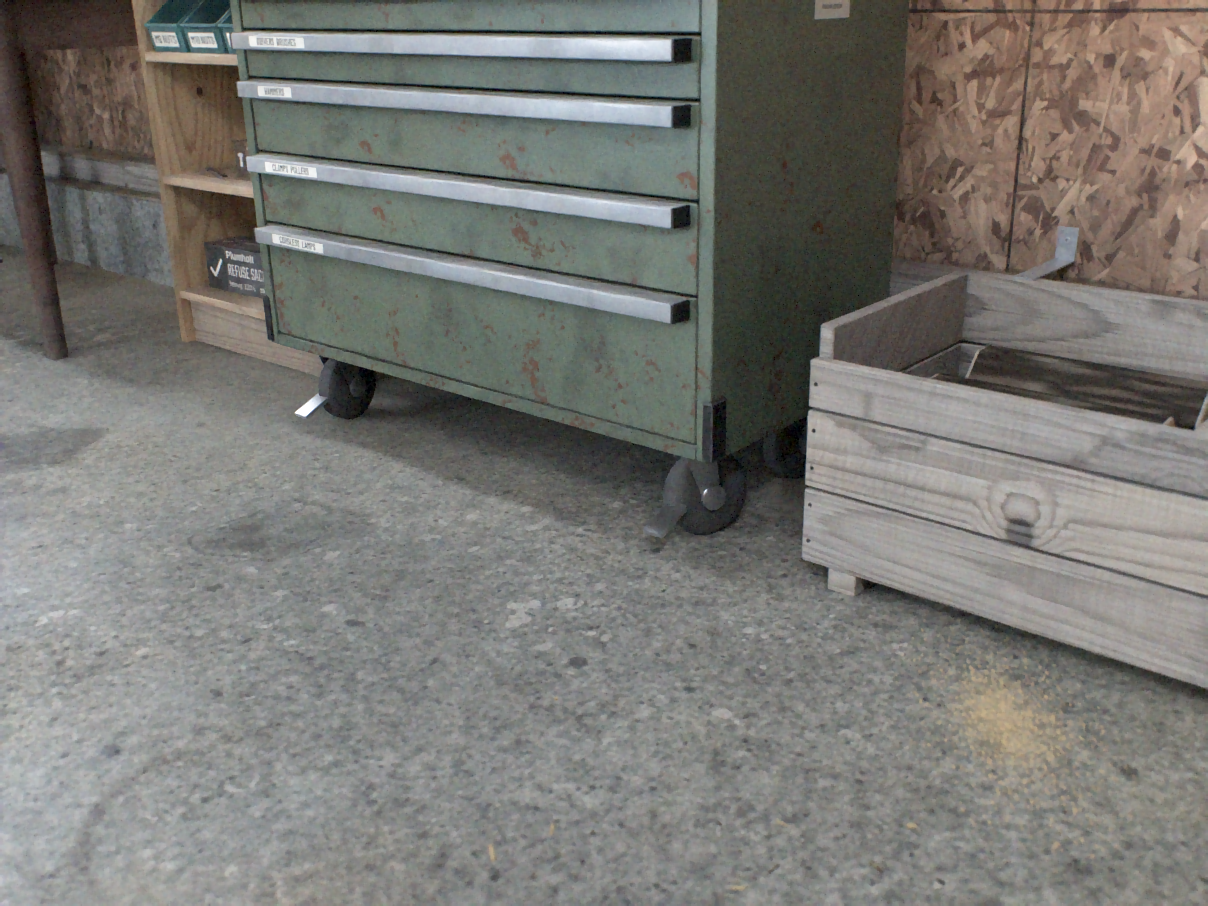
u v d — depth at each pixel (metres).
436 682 1.357
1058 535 1.321
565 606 1.519
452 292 1.788
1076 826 1.107
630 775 1.190
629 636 1.446
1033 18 1.706
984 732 1.248
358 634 1.462
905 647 1.410
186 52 2.423
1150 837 1.091
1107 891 1.027
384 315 1.910
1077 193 1.735
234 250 2.585
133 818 1.141
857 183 1.679
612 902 1.025
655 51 1.387
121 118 3.388
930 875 1.049
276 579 1.603
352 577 1.605
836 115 1.597
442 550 1.677
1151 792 1.151
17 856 1.094
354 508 1.820
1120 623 1.303
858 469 1.466
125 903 1.034
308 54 1.849
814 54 1.525
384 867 1.071
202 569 1.635
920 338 1.643
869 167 1.695
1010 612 1.386
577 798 1.158
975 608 1.415
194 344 2.693
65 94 3.555
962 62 1.790
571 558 1.647
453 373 1.839
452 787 1.177
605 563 1.630
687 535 1.709
